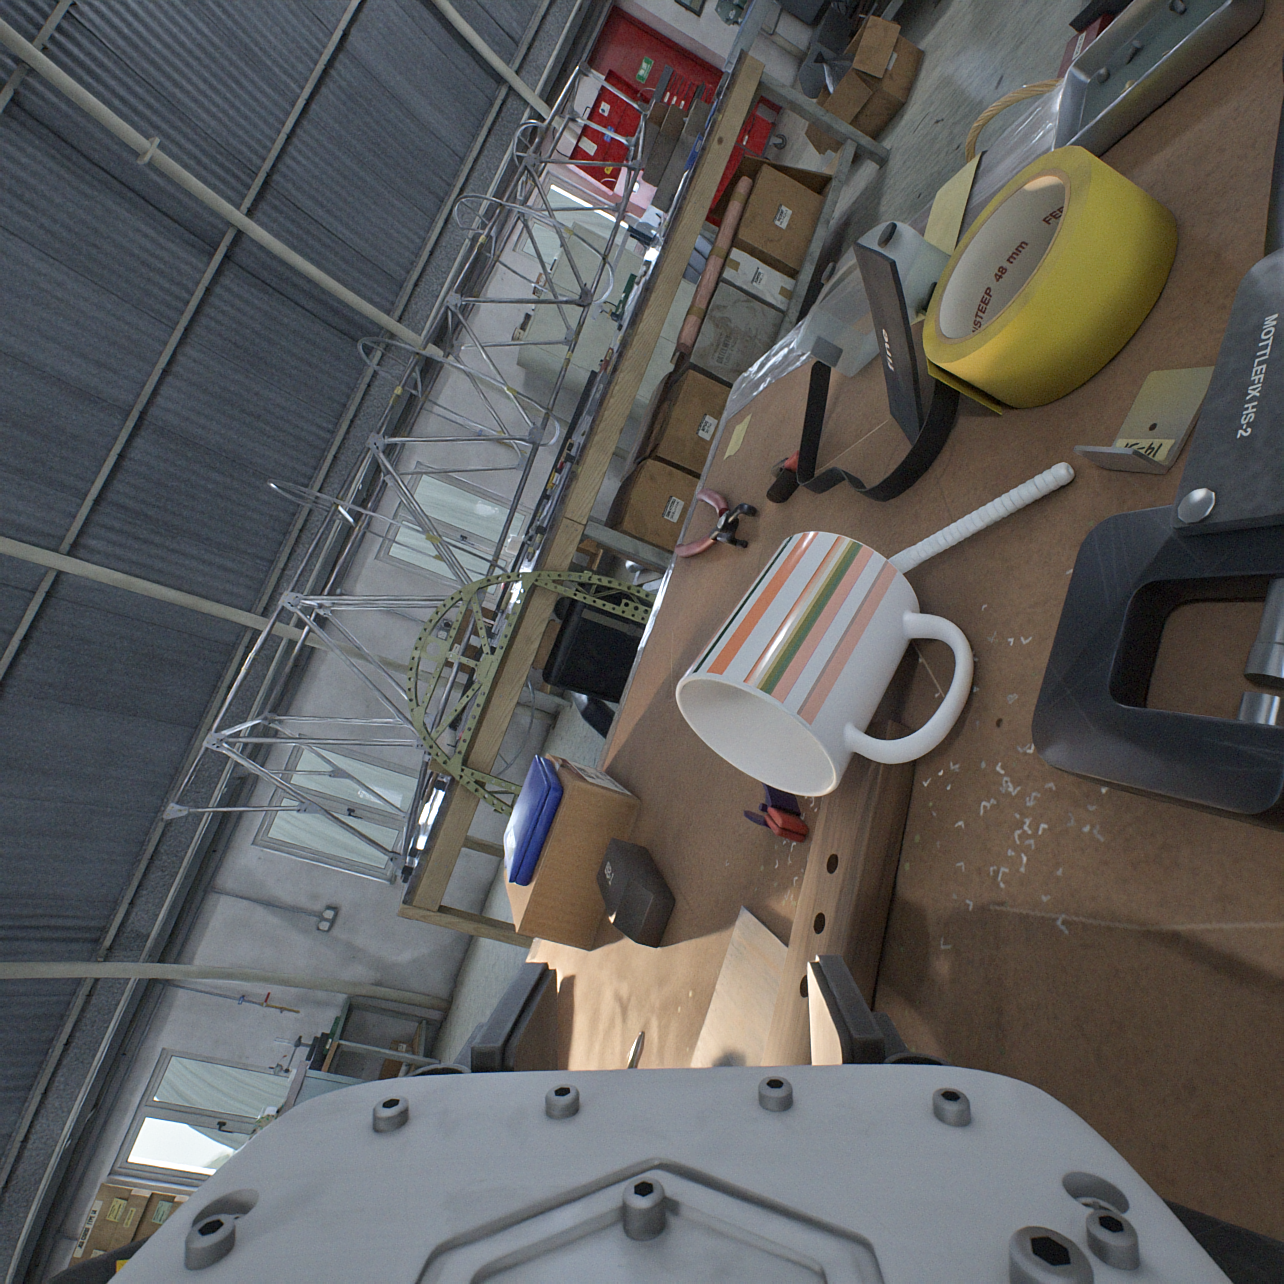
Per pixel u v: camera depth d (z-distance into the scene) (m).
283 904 5.524
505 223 6.444
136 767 4.724
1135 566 0.219
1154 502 0.248
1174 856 0.197
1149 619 0.219
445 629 6.001
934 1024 0.251
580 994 0.602
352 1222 0.063
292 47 4.777
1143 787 0.190
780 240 3.248
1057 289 0.278
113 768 4.645
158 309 4.440
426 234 5.685
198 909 5.321
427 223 5.681
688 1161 0.069
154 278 4.398
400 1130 0.076
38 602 4.167
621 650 3.077
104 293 4.213
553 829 0.622
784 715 0.361
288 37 4.762
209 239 4.602
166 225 4.414
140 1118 5.188
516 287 6.455
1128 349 0.288
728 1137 0.073
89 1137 5.008
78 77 3.899
